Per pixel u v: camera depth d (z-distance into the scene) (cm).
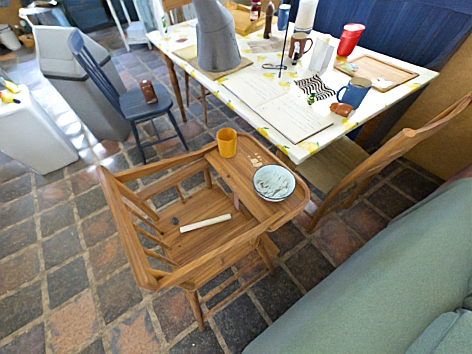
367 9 133.5
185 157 69.7
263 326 104.5
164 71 266.8
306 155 69.3
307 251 124.1
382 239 80.0
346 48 100.9
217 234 76.2
